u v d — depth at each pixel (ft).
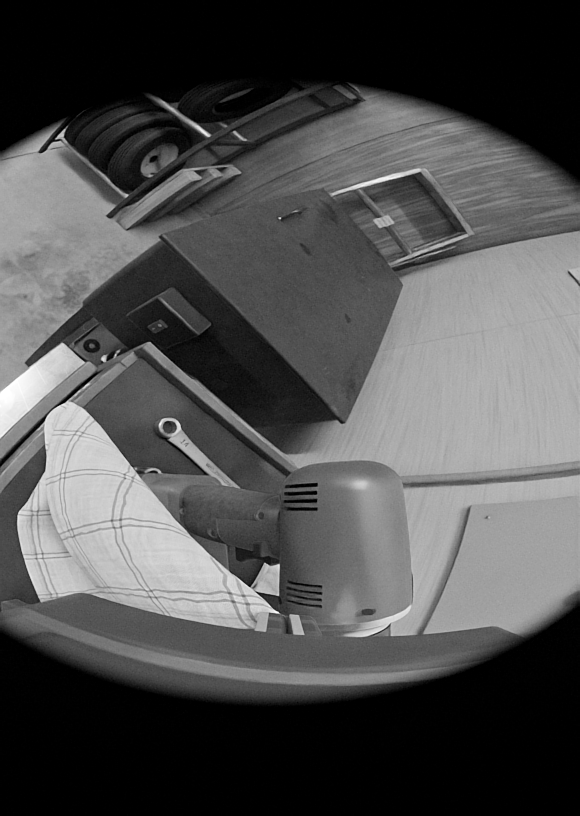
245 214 1.961
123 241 4.704
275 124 3.590
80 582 0.708
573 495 1.176
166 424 1.068
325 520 0.458
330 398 2.123
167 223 5.395
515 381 2.049
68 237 4.013
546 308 2.445
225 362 2.126
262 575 1.143
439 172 3.565
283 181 4.602
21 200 3.379
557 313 2.303
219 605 0.366
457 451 1.880
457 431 2.012
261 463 1.312
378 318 2.936
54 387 0.963
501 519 1.306
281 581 0.473
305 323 2.115
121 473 0.658
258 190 4.884
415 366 2.851
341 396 2.215
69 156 3.883
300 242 2.339
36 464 0.753
